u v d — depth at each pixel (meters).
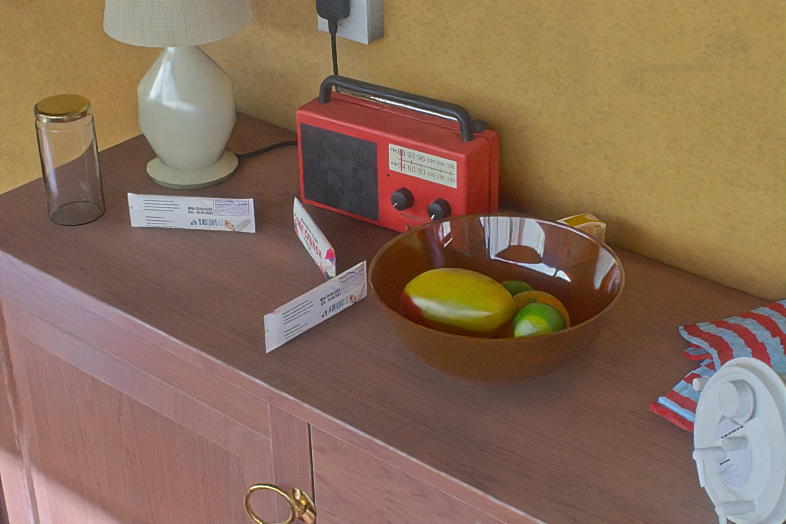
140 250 1.728
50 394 1.815
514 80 1.721
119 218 1.799
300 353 1.530
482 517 1.356
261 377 1.493
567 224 1.659
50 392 1.813
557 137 1.712
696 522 1.282
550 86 1.690
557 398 1.449
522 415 1.426
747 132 1.539
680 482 1.331
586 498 1.314
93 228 1.778
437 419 1.423
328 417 1.433
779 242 1.565
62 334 1.752
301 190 1.804
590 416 1.422
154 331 1.579
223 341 1.553
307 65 1.946
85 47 2.261
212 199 1.744
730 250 1.611
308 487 1.522
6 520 2.372
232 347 1.542
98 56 2.247
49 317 1.742
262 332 1.566
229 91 1.843
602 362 1.502
